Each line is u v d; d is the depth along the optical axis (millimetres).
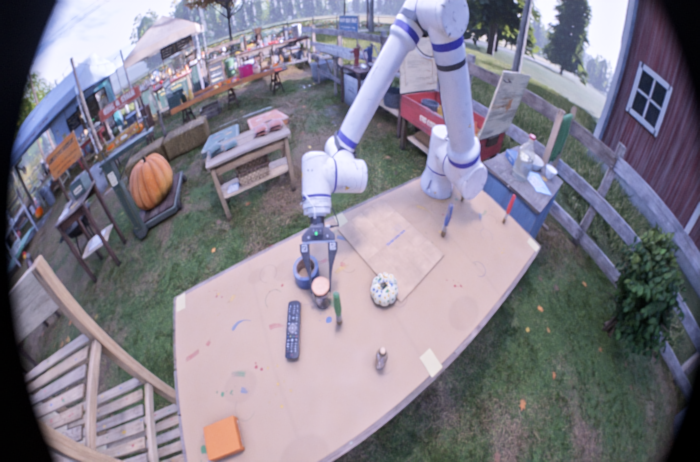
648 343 723
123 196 1622
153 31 4603
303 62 7481
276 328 754
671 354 721
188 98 4126
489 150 2182
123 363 471
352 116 798
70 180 3726
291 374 659
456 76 647
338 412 595
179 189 2458
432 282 878
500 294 831
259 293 838
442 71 659
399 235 1027
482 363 1339
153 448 444
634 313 903
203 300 799
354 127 808
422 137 2858
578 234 1910
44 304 216
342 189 781
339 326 769
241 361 669
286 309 802
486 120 1756
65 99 2223
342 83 4057
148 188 1960
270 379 643
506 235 1038
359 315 796
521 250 975
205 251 1926
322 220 753
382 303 789
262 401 598
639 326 859
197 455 456
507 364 1314
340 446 535
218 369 640
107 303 1419
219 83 4351
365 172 787
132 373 512
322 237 754
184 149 3249
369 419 584
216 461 460
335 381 653
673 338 863
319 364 685
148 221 2043
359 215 1107
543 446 920
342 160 770
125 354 493
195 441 481
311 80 5536
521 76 1606
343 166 757
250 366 662
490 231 1055
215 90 4011
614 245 1907
